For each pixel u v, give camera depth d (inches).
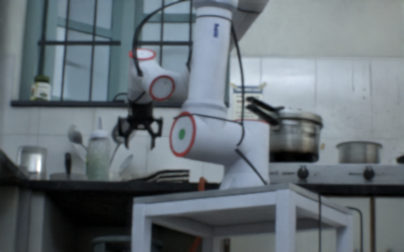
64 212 133.88
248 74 148.21
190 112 101.67
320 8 150.83
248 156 103.52
